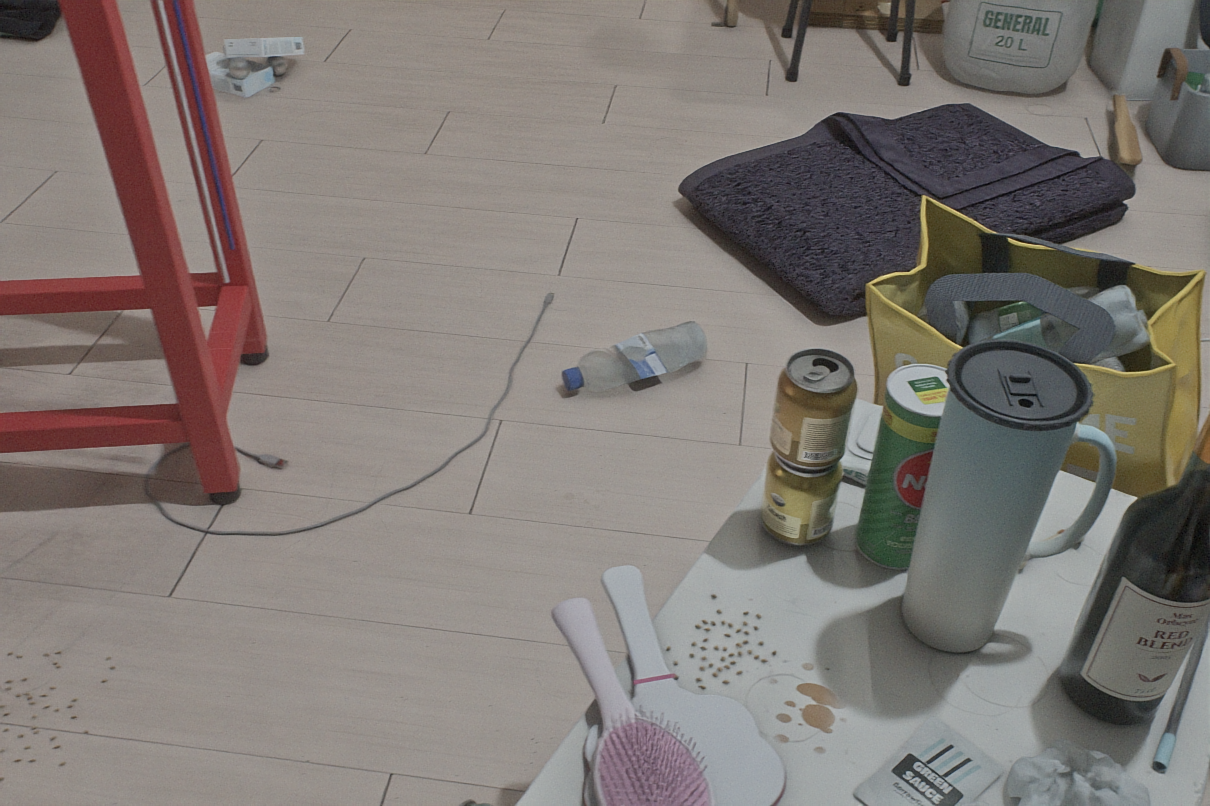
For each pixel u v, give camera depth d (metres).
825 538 1.046
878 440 0.961
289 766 1.165
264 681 1.244
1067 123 2.311
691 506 1.458
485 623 1.308
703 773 0.828
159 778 1.153
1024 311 1.223
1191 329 1.181
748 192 1.930
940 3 2.723
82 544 1.395
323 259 1.890
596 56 2.540
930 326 1.135
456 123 2.279
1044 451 0.797
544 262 1.894
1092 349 1.082
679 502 1.464
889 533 0.993
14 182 2.066
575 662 1.268
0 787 1.145
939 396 0.925
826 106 2.361
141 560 1.376
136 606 1.322
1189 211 2.047
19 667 1.256
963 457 0.822
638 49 2.573
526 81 2.435
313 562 1.377
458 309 1.786
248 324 1.623
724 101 2.374
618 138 2.240
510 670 1.259
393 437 1.552
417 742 1.188
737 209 1.904
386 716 1.211
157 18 1.345
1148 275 1.191
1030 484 0.817
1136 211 2.045
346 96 2.364
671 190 2.085
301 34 2.606
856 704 0.907
